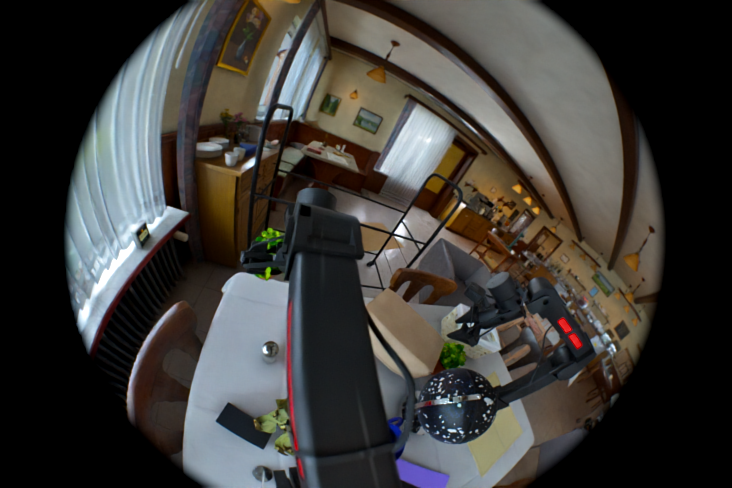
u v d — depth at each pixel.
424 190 4.927
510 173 4.489
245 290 0.476
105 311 0.195
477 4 0.437
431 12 0.750
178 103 0.496
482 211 4.707
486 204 4.764
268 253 0.293
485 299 0.364
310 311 0.097
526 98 1.209
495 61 0.995
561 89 0.690
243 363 0.322
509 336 2.065
